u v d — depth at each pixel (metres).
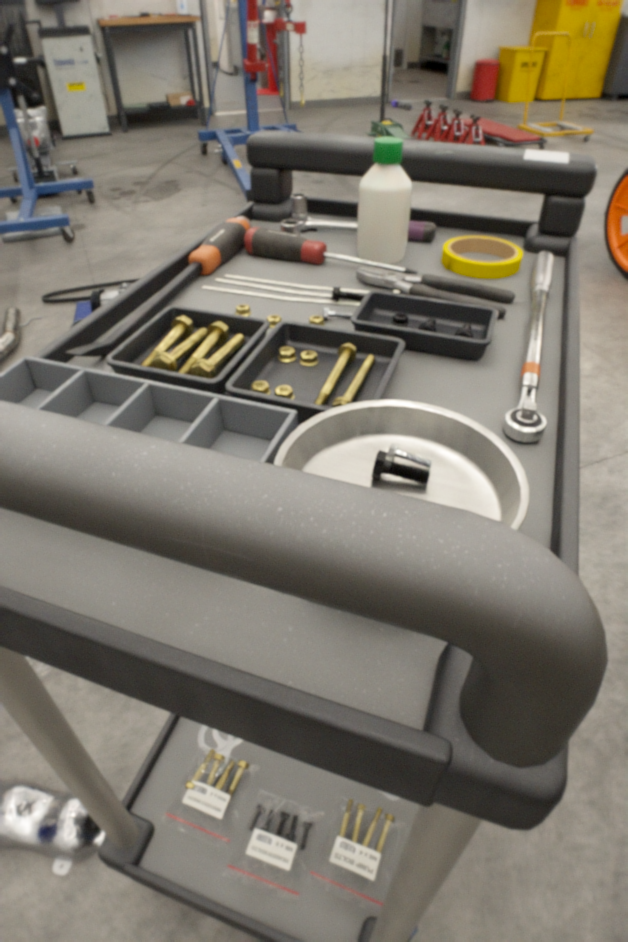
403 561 0.189
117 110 5.632
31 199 3.293
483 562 0.185
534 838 0.965
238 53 8.015
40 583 0.332
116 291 2.349
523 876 0.922
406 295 0.564
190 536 0.211
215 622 0.311
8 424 0.239
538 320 0.538
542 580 0.186
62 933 0.868
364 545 0.193
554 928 0.867
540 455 0.415
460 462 0.385
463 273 0.656
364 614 0.205
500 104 6.482
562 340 0.536
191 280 0.637
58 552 0.349
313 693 0.280
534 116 5.926
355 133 5.248
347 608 0.205
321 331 0.516
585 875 0.921
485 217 0.759
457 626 0.188
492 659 0.193
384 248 0.670
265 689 0.261
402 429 0.403
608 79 6.642
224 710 0.280
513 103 6.543
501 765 0.236
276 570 0.204
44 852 0.942
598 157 4.576
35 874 0.928
